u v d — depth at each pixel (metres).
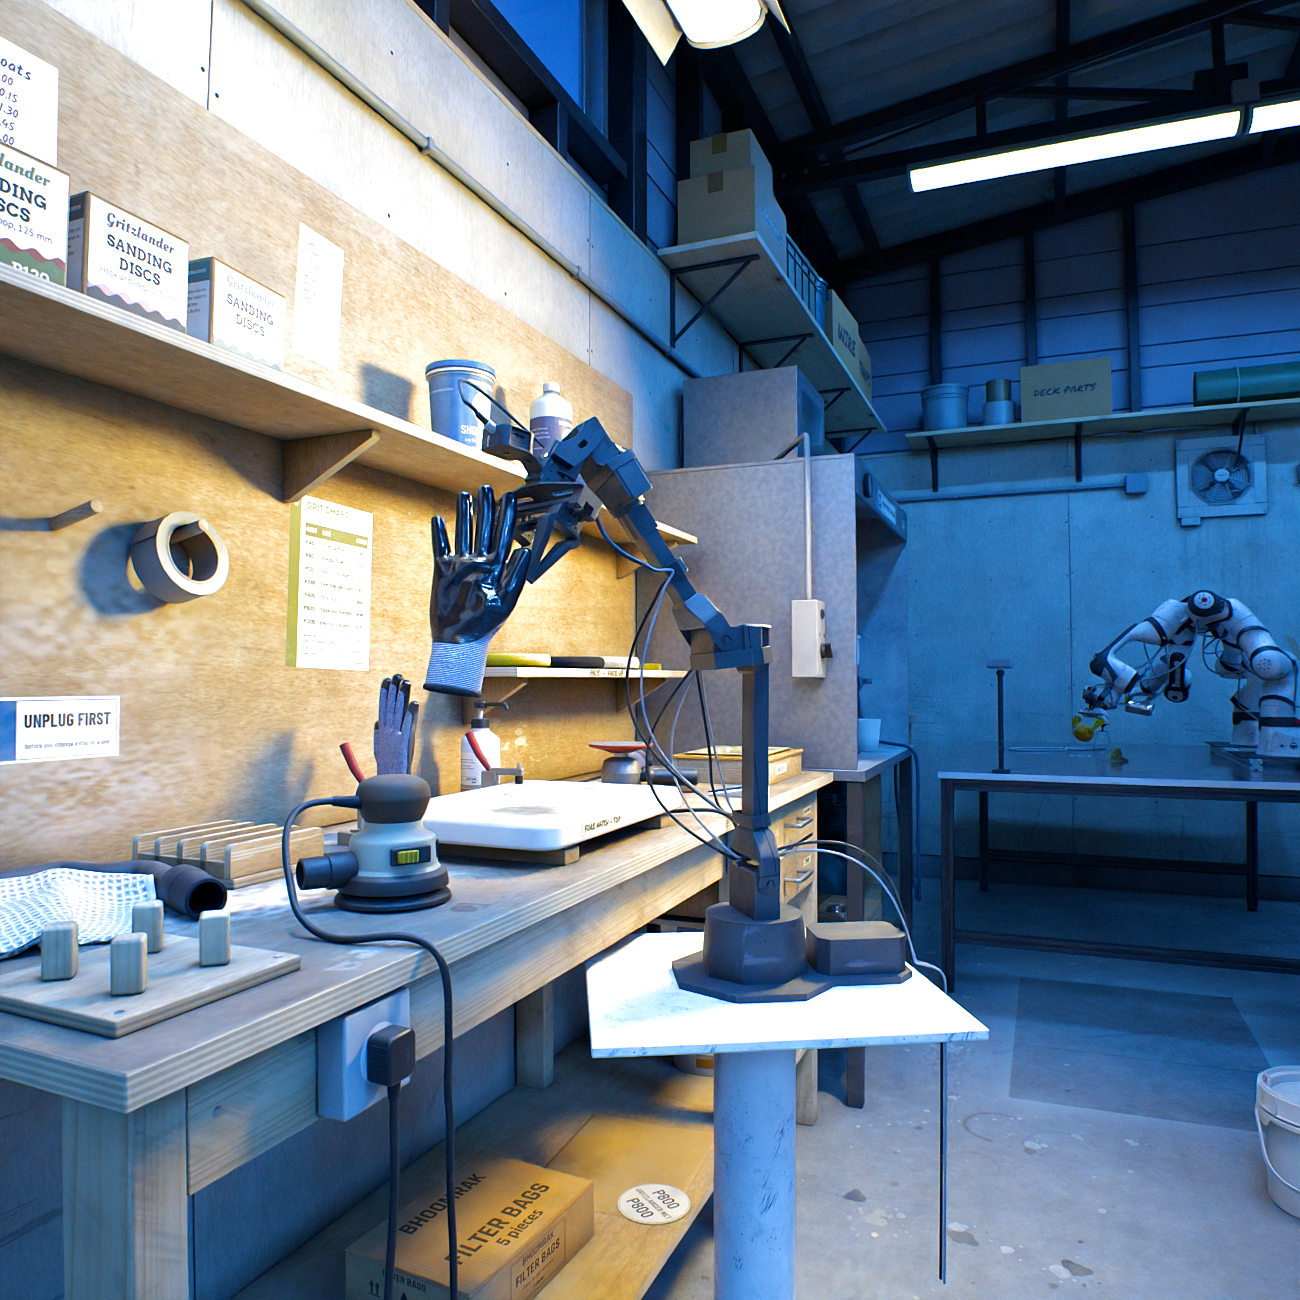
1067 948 3.160
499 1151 1.743
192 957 0.749
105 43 1.140
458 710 1.841
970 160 3.802
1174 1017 3.025
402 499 1.688
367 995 0.753
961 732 5.206
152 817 1.202
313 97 1.510
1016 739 5.094
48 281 0.875
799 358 3.809
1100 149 3.644
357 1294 1.273
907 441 5.462
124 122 1.167
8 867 1.028
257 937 0.853
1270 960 2.912
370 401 1.609
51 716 1.077
